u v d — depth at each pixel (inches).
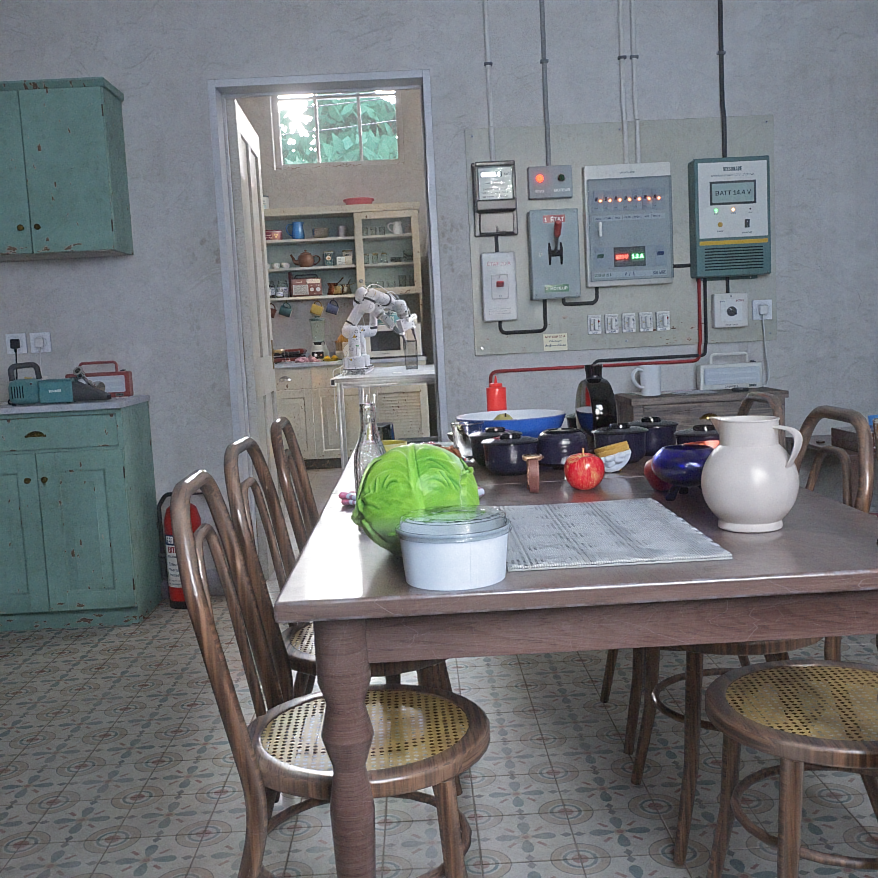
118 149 159.12
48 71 161.49
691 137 164.15
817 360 169.19
